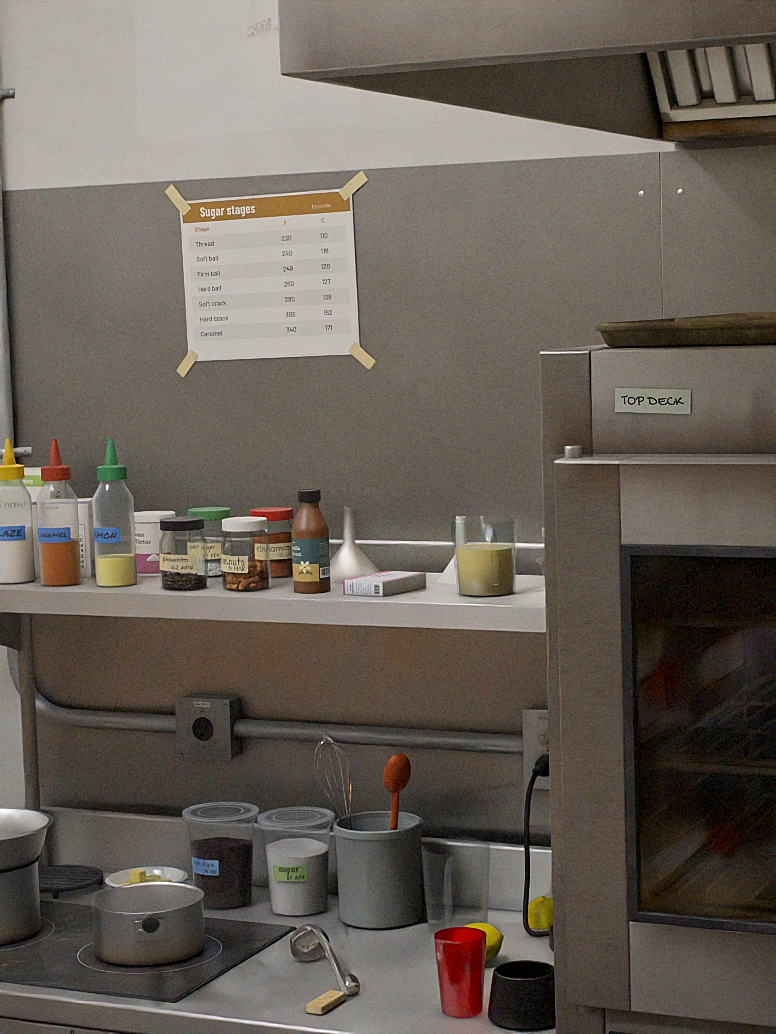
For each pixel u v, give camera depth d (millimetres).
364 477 3428
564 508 2159
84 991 3003
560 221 3249
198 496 3557
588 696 2169
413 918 3272
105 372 3606
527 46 1933
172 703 3619
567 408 2196
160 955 3093
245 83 3445
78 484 3651
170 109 3506
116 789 3682
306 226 3422
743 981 2133
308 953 3121
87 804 3710
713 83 2988
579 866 2192
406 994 2949
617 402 2173
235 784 3584
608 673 2158
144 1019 2929
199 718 3549
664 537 2120
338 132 3387
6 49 3624
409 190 3346
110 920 3100
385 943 3185
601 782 2173
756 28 1846
